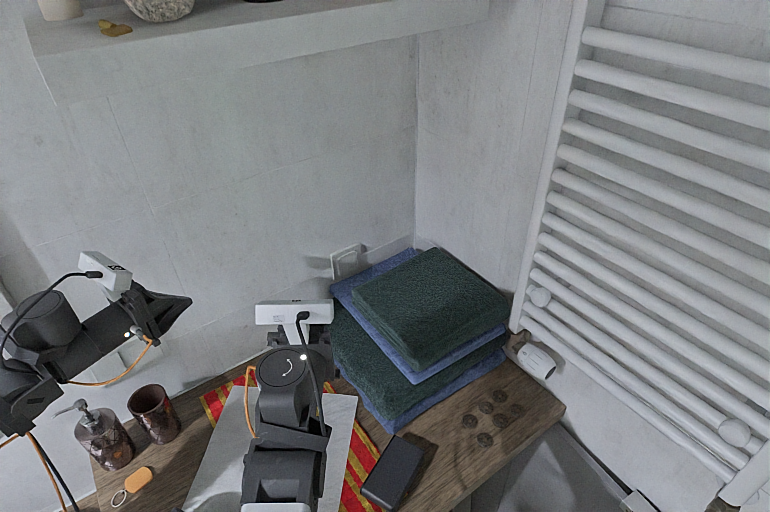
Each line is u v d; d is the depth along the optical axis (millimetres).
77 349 598
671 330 645
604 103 588
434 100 977
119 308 645
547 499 1135
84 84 440
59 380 607
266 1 598
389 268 1154
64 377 598
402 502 838
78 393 886
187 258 883
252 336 1085
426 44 932
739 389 576
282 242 1000
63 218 719
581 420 971
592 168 635
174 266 876
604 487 921
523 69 762
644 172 656
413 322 933
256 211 922
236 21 508
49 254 732
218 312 991
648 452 848
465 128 931
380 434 947
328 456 906
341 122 937
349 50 868
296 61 817
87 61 433
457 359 948
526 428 950
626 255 652
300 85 845
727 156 493
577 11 565
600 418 921
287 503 430
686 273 579
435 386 927
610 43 550
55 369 593
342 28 568
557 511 1111
